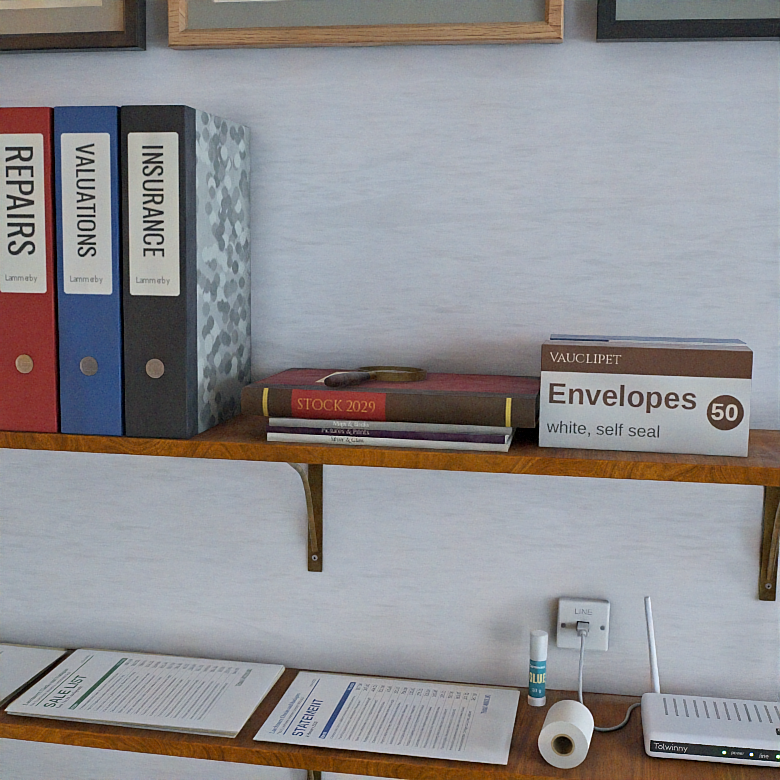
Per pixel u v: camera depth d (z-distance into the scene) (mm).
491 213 1398
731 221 1348
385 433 1221
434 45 1383
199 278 1264
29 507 1563
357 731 1314
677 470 1150
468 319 1420
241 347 1431
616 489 1414
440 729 1323
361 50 1400
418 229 1416
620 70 1348
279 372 1473
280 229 1448
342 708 1379
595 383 1210
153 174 1212
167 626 1549
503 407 1193
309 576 1502
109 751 1590
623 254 1375
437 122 1395
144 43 1434
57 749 1605
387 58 1396
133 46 1416
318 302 1451
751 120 1329
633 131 1355
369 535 1480
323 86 1414
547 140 1374
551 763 1241
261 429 1321
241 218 1411
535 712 1387
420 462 1198
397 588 1482
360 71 1404
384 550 1479
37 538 1567
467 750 1268
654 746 1253
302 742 1283
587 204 1375
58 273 1247
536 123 1374
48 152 1230
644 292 1377
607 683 1448
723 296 1361
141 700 1376
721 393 1183
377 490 1470
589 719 1270
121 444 1256
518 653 1464
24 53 1470
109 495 1539
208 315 1299
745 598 1403
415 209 1414
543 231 1389
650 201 1362
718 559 1402
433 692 1432
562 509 1429
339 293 1445
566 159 1373
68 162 1228
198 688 1416
